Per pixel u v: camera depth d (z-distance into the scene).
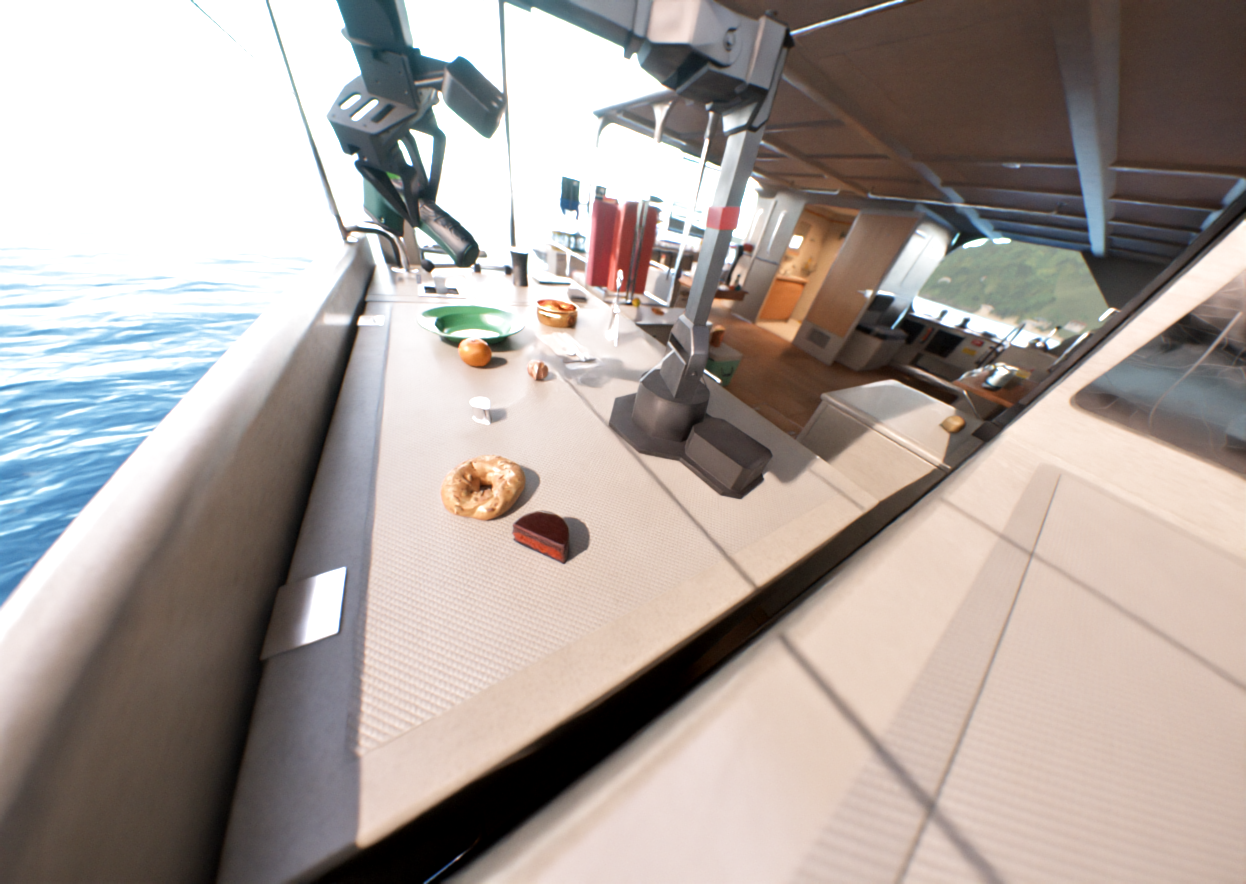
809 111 1.951
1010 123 1.491
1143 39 0.849
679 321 0.443
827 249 5.975
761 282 5.365
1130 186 1.744
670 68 0.260
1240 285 0.308
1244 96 0.910
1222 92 0.927
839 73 1.469
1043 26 0.917
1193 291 0.336
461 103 0.256
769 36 0.231
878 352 4.275
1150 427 0.375
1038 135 1.522
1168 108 1.076
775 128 2.319
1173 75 0.932
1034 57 1.048
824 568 0.992
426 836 0.332
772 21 0.226
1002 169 2.037
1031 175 2.000
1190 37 0.793
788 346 4.843
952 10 0.959
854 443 0.842
